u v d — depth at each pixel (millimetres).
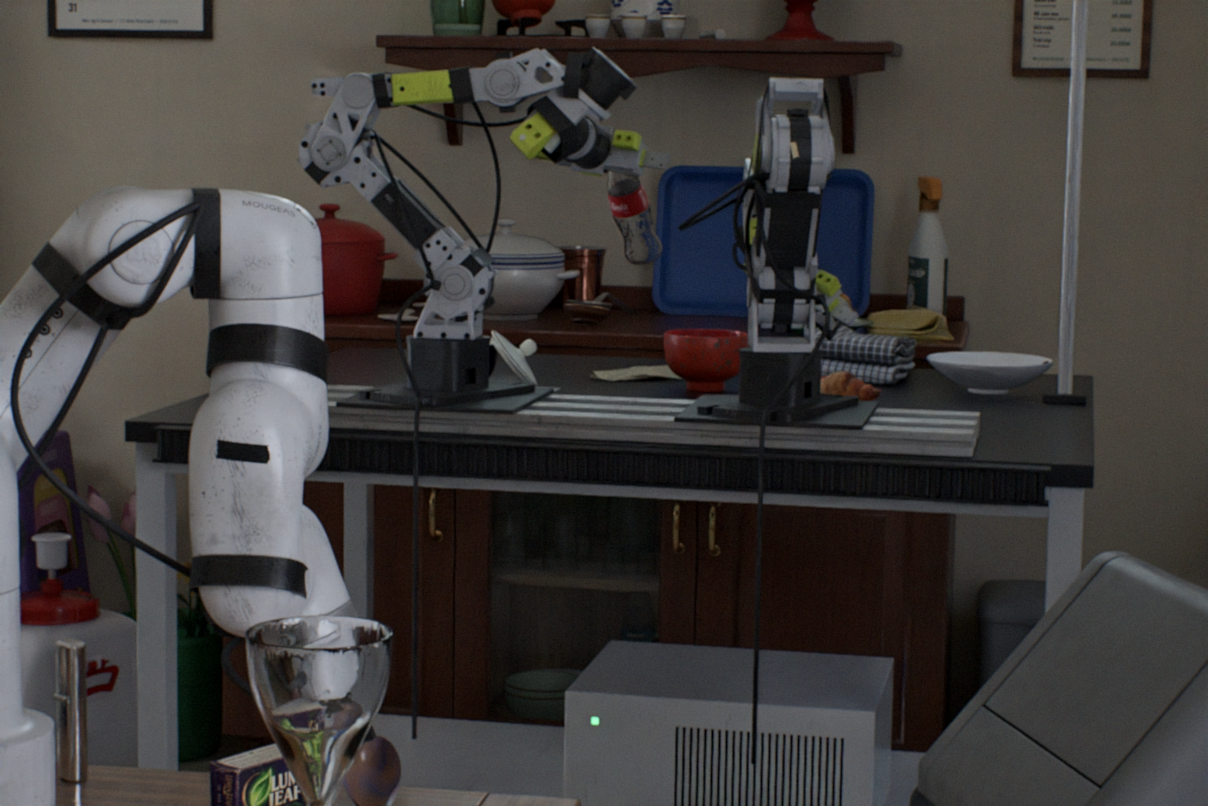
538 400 3036
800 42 4079
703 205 4391
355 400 2964
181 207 1588
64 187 4627
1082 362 4317
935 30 4290
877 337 3528
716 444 2872
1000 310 4332
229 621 1592
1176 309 4275
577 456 2867
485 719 4145
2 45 4613
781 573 4019
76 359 1704
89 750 4095
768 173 2769
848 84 4170
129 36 4550
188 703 4414
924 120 4314
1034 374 3391
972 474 2775
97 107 4594
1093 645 2087
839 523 3990
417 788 1753
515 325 4111
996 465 2779
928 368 3930
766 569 4023
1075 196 3309
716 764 3281
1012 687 2150
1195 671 1926
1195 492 4310
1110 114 4253
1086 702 2028
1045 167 4285
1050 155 4281
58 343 1694
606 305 4101
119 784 1751
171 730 3082
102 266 1565
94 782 1755
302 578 1598
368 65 4487
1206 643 1943
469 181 4480
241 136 4549
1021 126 4284
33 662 3980
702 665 3473
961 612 4415
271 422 1576
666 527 4044
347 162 2976
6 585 1591
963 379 3399
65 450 4547
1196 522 4316
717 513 4025
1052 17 4244
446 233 3022
